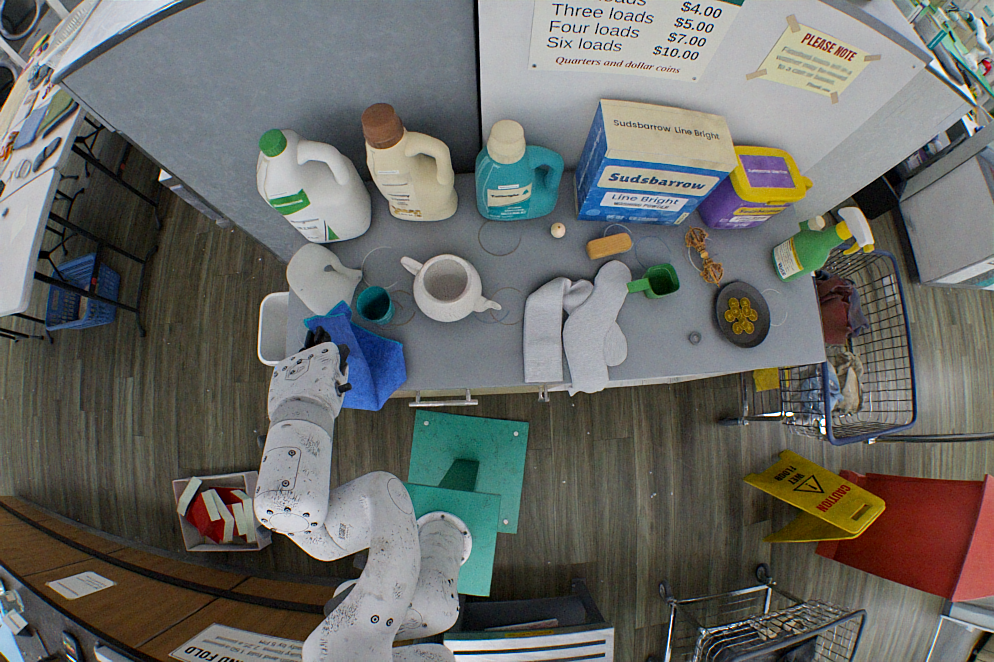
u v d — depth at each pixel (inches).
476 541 28.63
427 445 62.54
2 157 38.52
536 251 31.38
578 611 53.79
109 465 61.33
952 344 65.31
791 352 29.82
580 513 60.88
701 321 30.34
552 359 29.51
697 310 30.50
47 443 61.56
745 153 25.69
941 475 59.08
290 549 59.53
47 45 46.71
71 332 66.67
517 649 41.58
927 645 47.94
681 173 23.91
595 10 17.21
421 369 29.74
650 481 61.67
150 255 69.66
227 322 66.80
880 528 45.20
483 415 63.87
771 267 31.23
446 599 17.20
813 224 50.02
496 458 62.15
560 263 31.20
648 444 62.80
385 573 12.36
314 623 42.60
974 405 61.91
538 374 29.35
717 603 57.14
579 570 59.08
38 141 39.17
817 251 25.69
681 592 57.85
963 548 25.12
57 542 43.76
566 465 62.34
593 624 43.52
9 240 35.41
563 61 21.20
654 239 31.61
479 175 26.15
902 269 68.92
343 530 14.40
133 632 28.94
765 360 29.72
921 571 31.75
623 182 25.71
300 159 22.39
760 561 58.34
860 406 45.67
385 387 28.49
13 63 68.11
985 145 34.12
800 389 42.89
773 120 24.77
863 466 60.85
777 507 60.16
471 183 32.52
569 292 30.05
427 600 16.86
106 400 63.88
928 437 27.72
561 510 61.01
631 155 22.44
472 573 28.15
